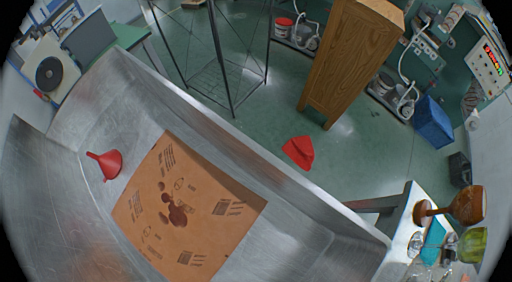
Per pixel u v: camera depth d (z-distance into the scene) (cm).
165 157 42.6
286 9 186.5
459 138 126.2
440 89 108.0
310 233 36.2
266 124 120.5
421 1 52.0
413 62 120.9
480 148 80.9
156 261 31.3
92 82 36.6
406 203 24.6
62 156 30.0
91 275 13.2
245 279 31.5
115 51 38.3
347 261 23.7
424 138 119.7
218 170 41.7
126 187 38.6
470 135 114.9
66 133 33.4
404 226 22.5
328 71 79.1
